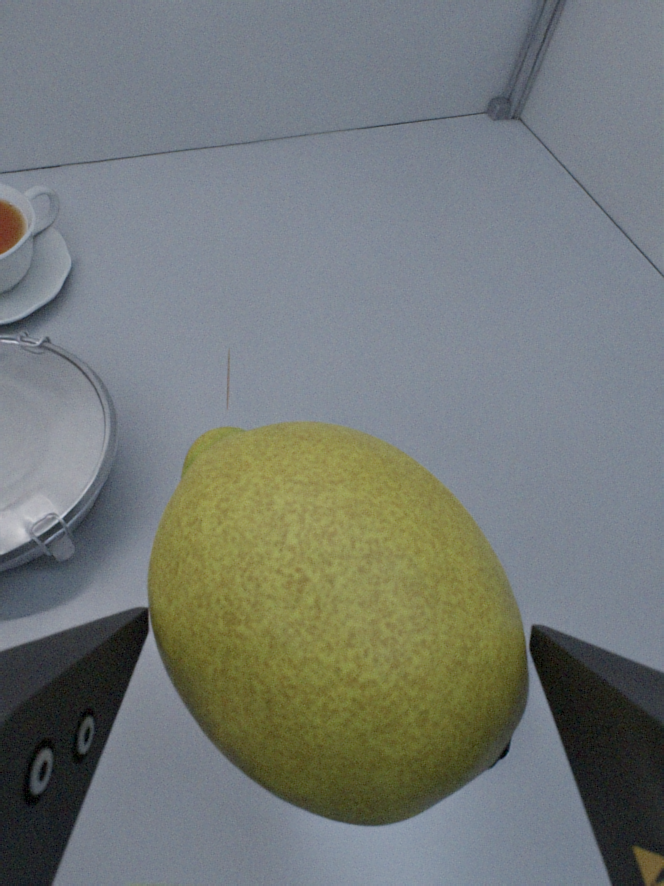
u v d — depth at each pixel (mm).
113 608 378
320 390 486
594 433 497
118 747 339
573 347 546
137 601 382
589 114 643
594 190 664
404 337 527
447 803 344
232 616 103
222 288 531
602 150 640
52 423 375
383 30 602
